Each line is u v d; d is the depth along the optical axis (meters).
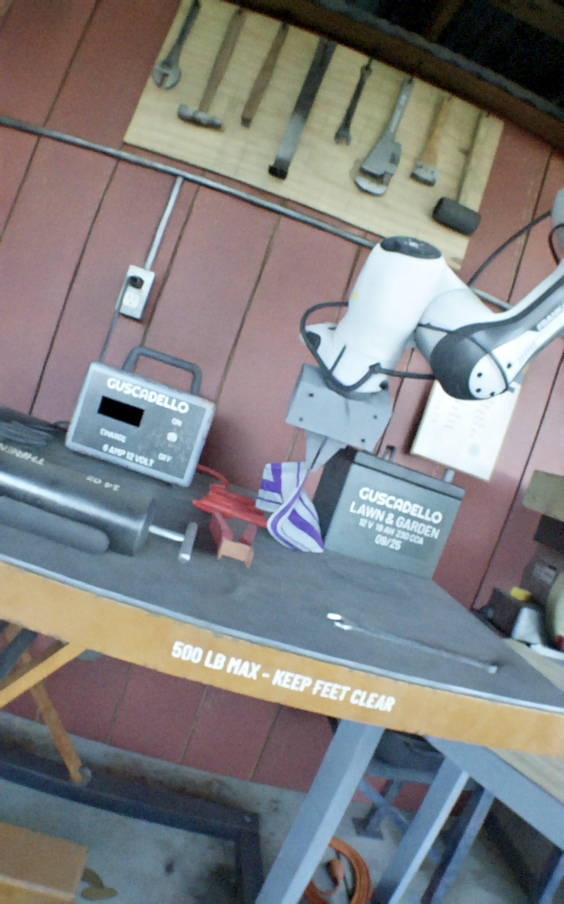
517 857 1.187
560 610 0.892
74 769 0.987
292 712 1.276
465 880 1.115
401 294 0.533
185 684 1.240
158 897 0.849
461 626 0.572
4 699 0.406
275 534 0.711
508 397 1.199
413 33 1.738
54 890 0.704
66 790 1.005
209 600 0.404
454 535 1.258
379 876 1.067
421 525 0.757
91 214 1.085
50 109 1.046
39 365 1.116
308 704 0.377
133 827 1.003
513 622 0.950
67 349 1.118
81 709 1.223
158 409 0.766
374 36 1.020
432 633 0.511
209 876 0.938
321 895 0.969
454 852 0.871
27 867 0.725
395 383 1.197
